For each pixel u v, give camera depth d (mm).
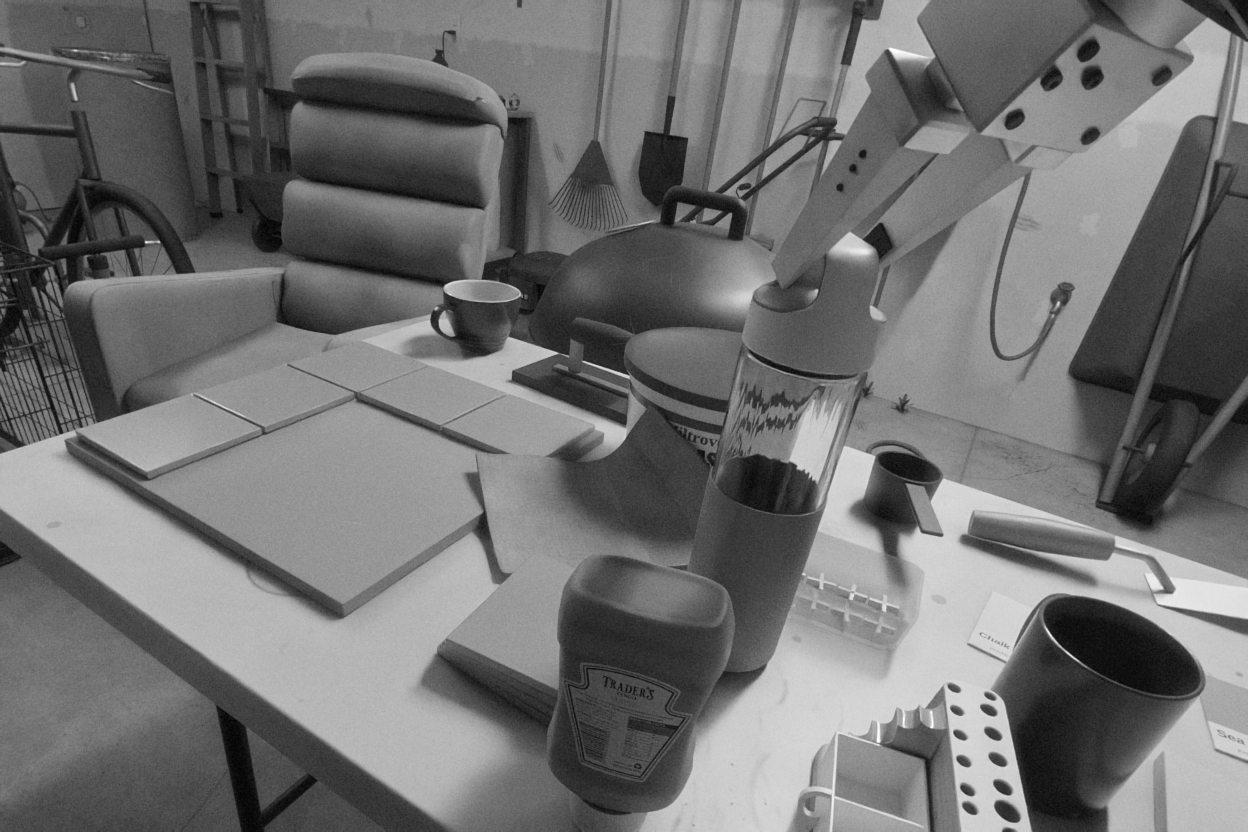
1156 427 2260
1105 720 344
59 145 4232
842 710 437
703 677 272
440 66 1510
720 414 547
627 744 304
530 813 356
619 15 2905
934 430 2774
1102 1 198
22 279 2249
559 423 692
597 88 3086
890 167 257
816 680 457
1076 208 2388
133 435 589
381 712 399
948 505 677
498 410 703
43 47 3971
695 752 399
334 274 1694
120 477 558
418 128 1550
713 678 275
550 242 3548
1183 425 2069
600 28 2968
